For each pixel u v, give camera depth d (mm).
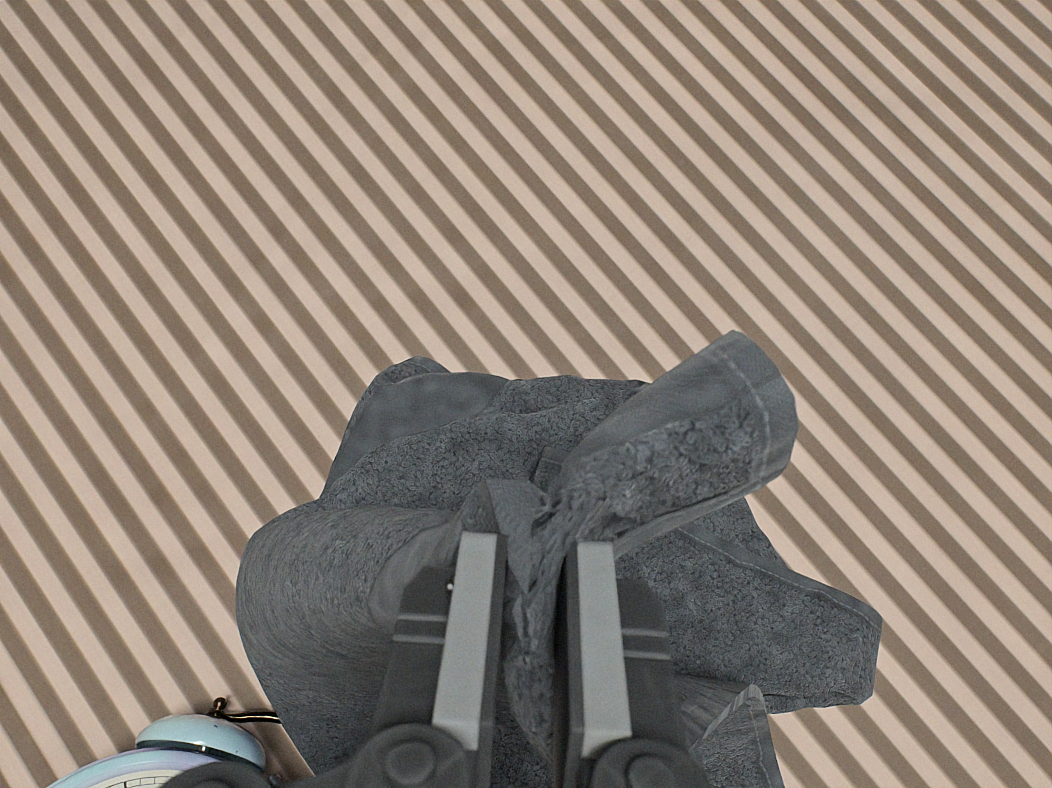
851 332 405
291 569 239
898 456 390
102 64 441
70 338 402
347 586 191
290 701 327
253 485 385
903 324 406
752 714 326
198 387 396
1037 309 409
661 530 148
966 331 406
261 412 393
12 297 407
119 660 365
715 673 335
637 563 351
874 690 363
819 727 359
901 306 409
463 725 94
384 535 187
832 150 430
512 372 399
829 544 379
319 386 397
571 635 107
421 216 420
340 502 352
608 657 104
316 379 398
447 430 367
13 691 361
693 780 88
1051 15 452
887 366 401
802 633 347
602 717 96
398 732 91
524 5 452
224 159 427
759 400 133
